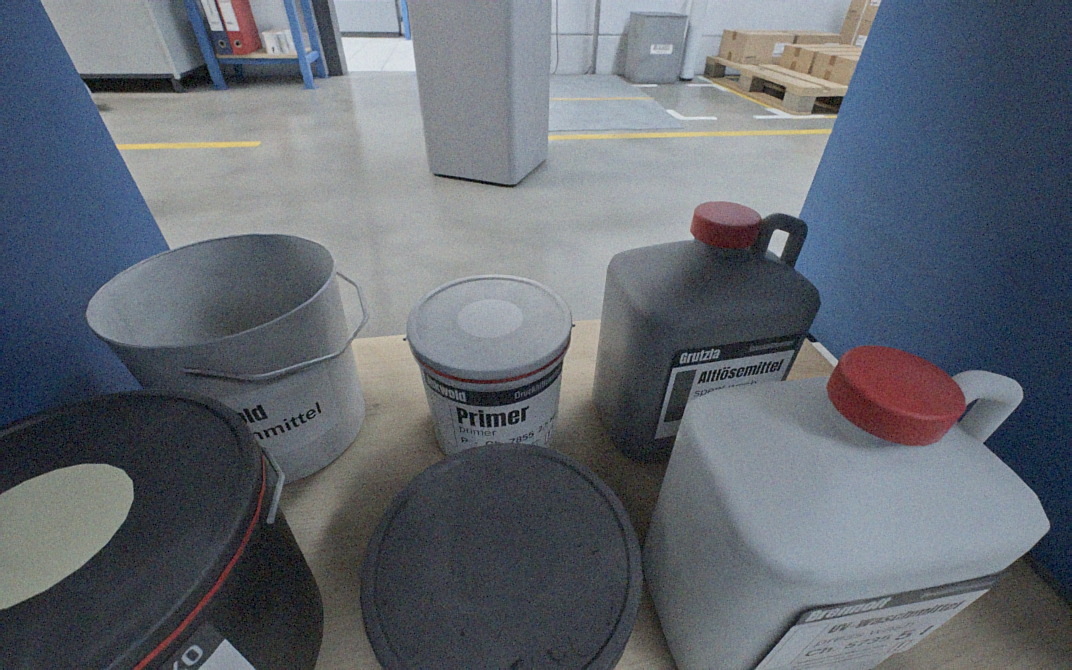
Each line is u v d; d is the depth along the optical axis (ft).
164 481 0.878
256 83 9.720
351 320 3.314
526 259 4.075
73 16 7.900
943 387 0.813
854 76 1.939
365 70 11.236
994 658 1.241
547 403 1.547
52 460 0.909
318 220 4.595
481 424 1.477
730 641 0.969
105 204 1.593
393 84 9.983
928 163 1.662
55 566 0.750
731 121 8.142
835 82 8.684
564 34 10.844
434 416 1.592
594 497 1.011
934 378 0.831
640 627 1.279
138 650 0.667
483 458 1.084
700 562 0.995
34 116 1.354
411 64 12.090
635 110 8.227
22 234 1.287
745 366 1.486
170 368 1.204
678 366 1.410
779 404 0.964
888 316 1.875
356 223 4.562
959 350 1.610
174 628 0.706
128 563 0.758
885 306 1.885
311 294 1.751
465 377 1.331
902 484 0.825
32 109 1.349
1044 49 1.310
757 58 10.280
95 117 1.582
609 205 5.067
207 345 1.169
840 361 0.871
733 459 0.917
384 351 2.170
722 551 0.899
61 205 1.419
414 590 0.851
